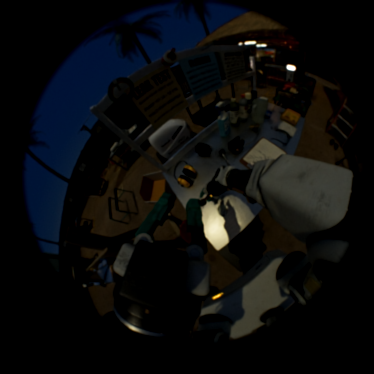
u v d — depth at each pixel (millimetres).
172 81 334
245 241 704
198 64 314
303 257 85
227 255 697
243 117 659
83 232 220
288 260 111
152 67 234
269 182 69
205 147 619
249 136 605
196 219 100
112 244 336
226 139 669
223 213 438
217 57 2920
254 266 186
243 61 378
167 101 400
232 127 705
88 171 3234
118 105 2603
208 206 504
